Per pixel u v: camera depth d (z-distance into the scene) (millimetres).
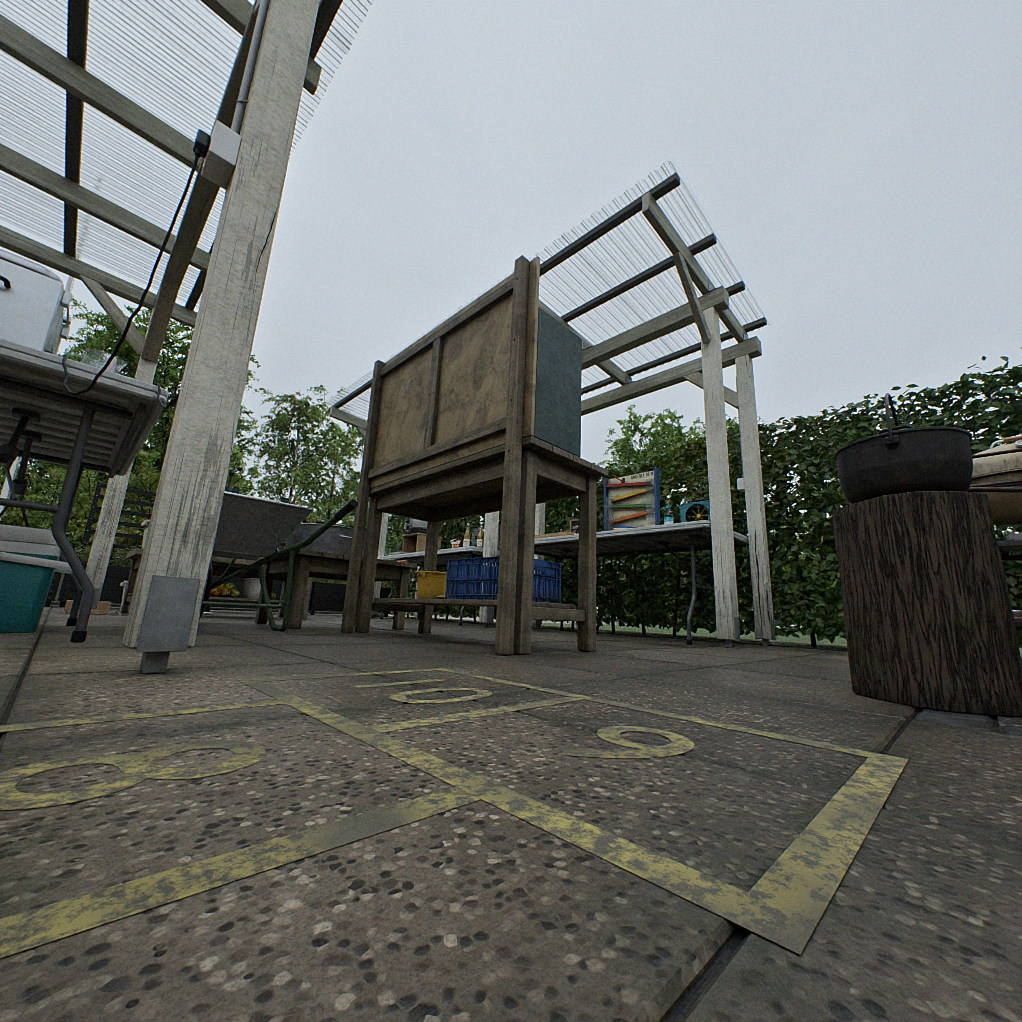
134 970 163
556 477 1774
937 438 899
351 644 1596
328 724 509
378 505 2427
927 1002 166
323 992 157
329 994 157
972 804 362
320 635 1990
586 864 247
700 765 427
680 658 1657
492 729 523
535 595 1785
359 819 285
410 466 2174
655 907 212
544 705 673
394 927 191
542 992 162
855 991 169
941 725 668
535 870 239
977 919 215
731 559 2616
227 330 923
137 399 1371
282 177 1048
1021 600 2326
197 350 881
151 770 350
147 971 163
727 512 2667
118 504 2944
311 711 567
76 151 2357
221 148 966
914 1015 160
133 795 306
